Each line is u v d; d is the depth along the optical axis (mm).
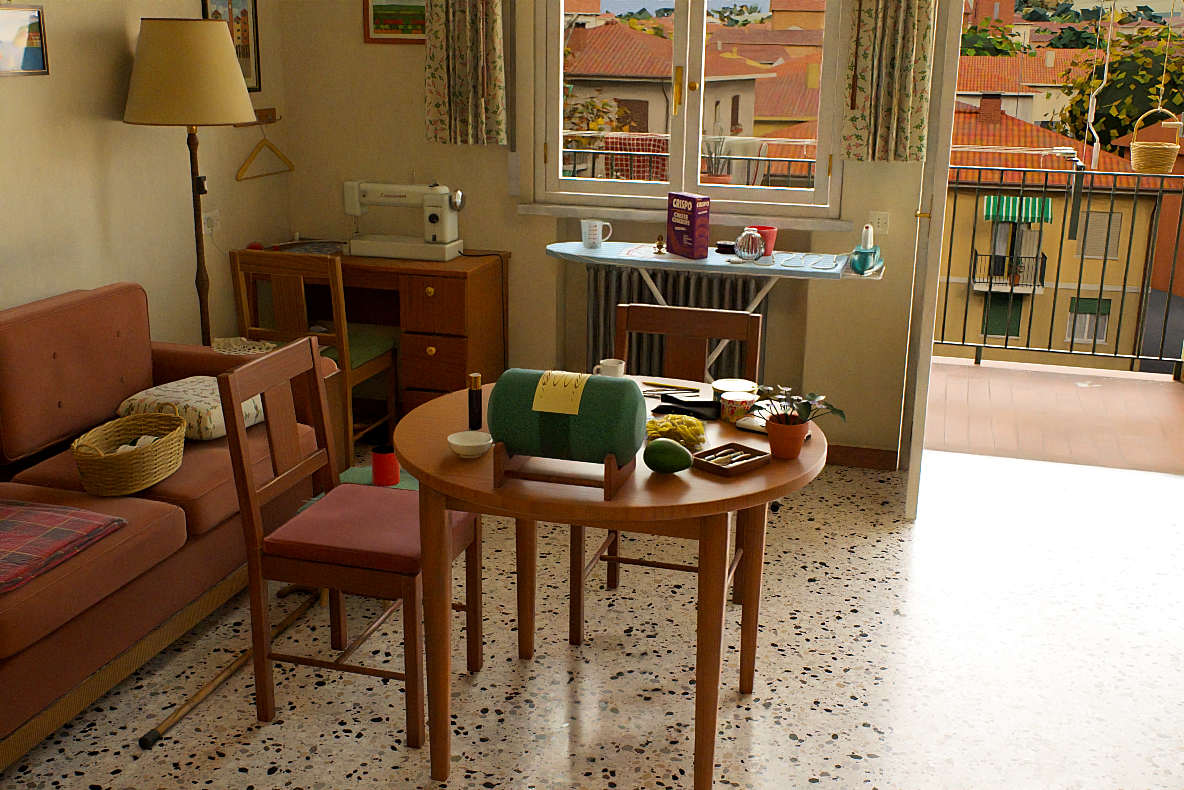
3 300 3688
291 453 3037
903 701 3140
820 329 4773
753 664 3140
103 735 2926
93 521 2942
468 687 3170
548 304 5045
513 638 3432
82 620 2873
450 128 4901
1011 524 4311
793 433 2576
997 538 4187
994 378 6193
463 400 2986
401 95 4987
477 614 3199
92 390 3646
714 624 2484
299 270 4317
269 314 5165
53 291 3892
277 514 3704
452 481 2443
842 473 4791
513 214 4988
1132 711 3112
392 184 4788
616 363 3139
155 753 2857
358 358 4488
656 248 4503
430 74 4815
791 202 4693
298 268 4315
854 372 4780
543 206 4893
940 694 3177
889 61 4376
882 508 4438
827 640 3453
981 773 2836
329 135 5115
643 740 2945
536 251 5001
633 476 2489
